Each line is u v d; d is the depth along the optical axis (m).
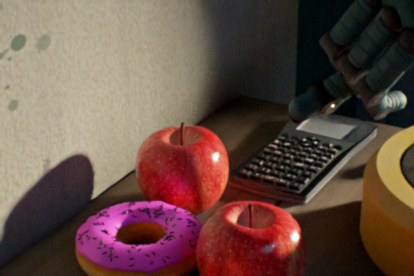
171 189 0.791
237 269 0.656
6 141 0.733
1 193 0.740
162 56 0.919
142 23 0.874
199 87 1.001
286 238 0.667
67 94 0.792
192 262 0.721
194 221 0.753
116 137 0.874
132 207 0.770
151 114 0.923
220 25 1.015
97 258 0.708
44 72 0.758
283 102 1.216
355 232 0.797
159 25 0.902
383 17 0.653
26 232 0.780
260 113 1.032
